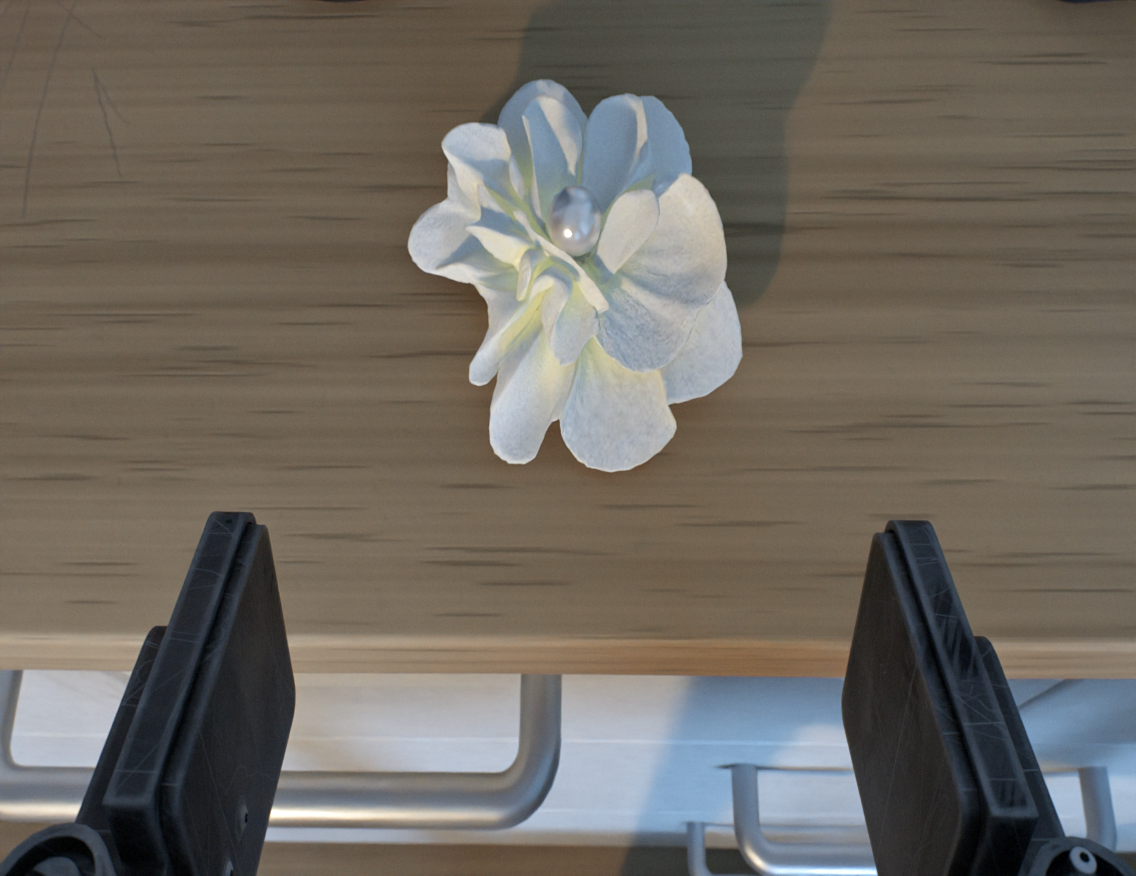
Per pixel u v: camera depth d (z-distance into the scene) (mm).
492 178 215
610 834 736
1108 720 346
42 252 231
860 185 229
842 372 214
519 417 209
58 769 267
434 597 201
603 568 202
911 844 118
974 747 106
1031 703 330
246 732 126
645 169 212
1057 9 243
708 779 483
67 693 334
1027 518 203
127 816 101
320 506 208
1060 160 230
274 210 232
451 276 218
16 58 249
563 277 202
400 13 250
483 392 216
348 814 260
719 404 213
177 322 224
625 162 214
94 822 108
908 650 120
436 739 402
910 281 221
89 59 248
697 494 207
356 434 213
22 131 242
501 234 207
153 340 222
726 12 246
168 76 246
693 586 200
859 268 222
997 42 241
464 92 241
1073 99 235
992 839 102
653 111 221
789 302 220
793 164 232
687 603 199
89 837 101
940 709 111
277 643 139
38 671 306
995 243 223
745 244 225
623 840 777
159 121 241
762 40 243
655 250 212
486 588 202
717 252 206
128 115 242
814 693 315
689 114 237
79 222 233
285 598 202
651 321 208
